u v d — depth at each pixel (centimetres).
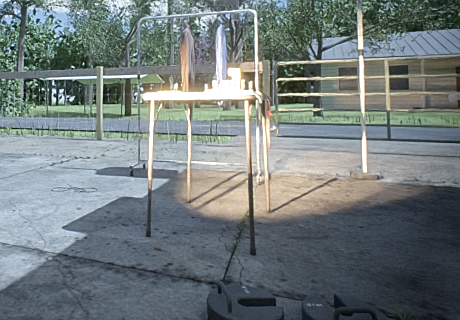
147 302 125.3
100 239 182.9
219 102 324.9
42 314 118.2
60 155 474.6
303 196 266.8
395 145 586.6
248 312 110.1
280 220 212.5
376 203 248.4
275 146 572.8
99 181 317.3
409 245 175.3
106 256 162.7
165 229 197.3
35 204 245.7
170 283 138.4
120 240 181.6
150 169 188.5
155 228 198.9
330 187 295.2
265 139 228.3
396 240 181.7
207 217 218.0
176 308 121.6
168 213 225.8
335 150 525.1
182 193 275.5
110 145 585.4
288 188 291.7
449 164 405.9
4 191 281.5
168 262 156.6
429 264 154.8
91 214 223.7
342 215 221.9
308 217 218.0
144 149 535.6
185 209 234.3
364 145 332.6
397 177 335.7
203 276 144.0
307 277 143.2
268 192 227.0
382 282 139.2
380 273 146.6
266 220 212.5
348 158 449.9
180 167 385.9
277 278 142.4
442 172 359.8
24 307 122.2
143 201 253.2
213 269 150.1
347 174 349.6
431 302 125.3
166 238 184.3
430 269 150.1
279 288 134.7
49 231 194.2
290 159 441.8
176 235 188.4
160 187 295.0
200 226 202.1
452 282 139.3
